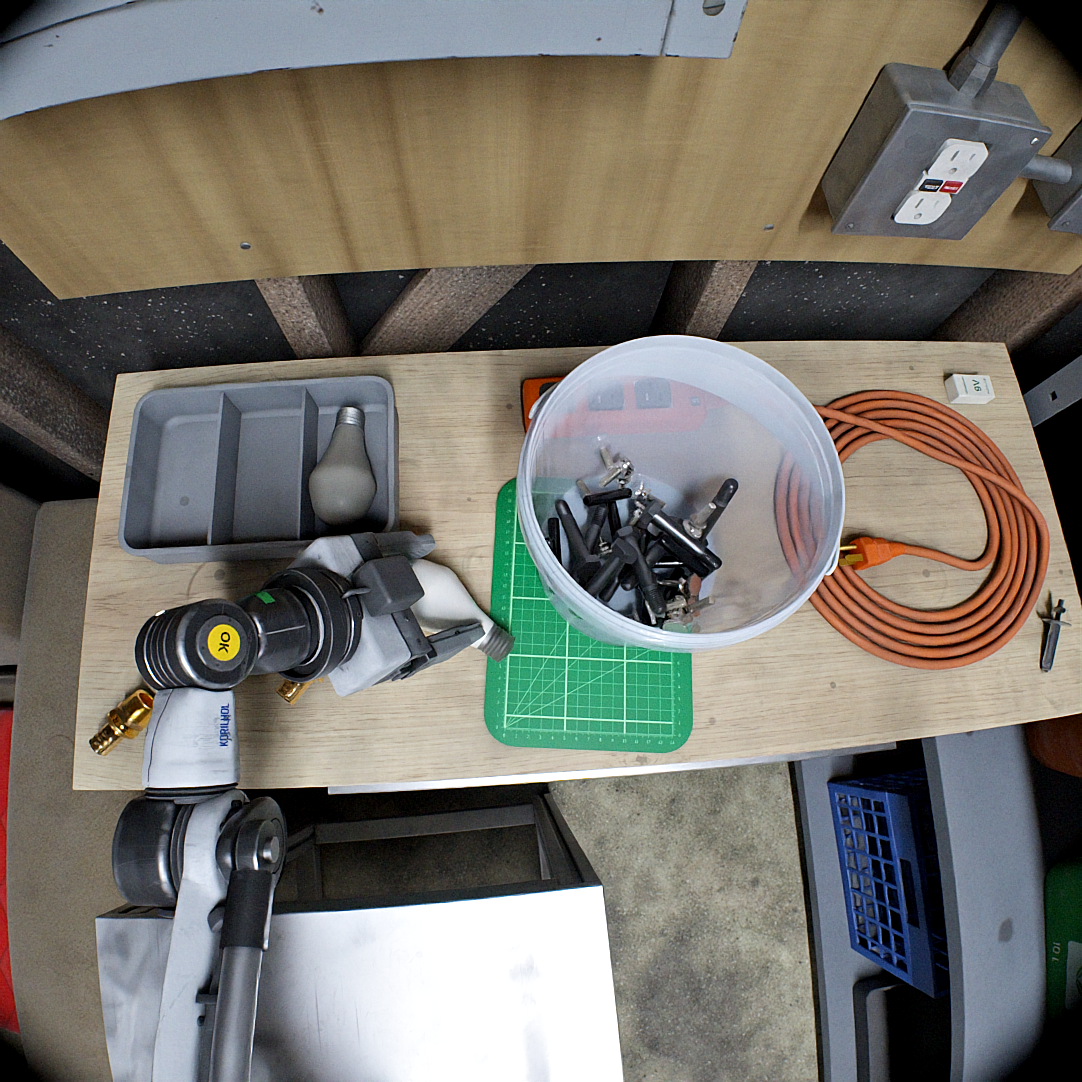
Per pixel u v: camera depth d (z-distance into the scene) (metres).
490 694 0.526
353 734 0.518
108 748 0.491
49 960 0.690
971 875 0.771
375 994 0.542
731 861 1.278
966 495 0.591
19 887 0.713
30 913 0.705
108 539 0.559
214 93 0.335
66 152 0.356
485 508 0.575
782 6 0.304
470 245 0.482
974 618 0.548
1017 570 0.564
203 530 0.560
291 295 0.552
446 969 0.550
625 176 0.424
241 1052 0.204
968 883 0.768
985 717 0.532
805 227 0.477
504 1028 0.537
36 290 0.619
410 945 0.555
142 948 0.544
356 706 0.524
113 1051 0.513
